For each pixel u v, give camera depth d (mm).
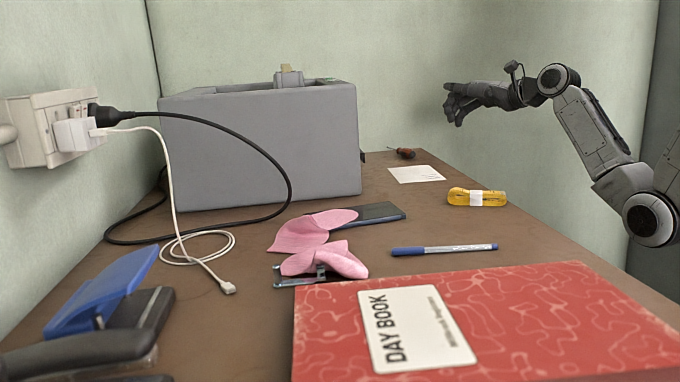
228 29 1192
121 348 353
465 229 686
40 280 565
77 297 479
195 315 501
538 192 1436
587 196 1461
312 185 868
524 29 1286
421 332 399
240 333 462
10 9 560
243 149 832
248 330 466
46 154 525
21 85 567
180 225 790
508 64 943
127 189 898
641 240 783
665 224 738
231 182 847
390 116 1309
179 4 1161
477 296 450
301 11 1201
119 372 364
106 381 392
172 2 1158
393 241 661
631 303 420
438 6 1240
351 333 404
